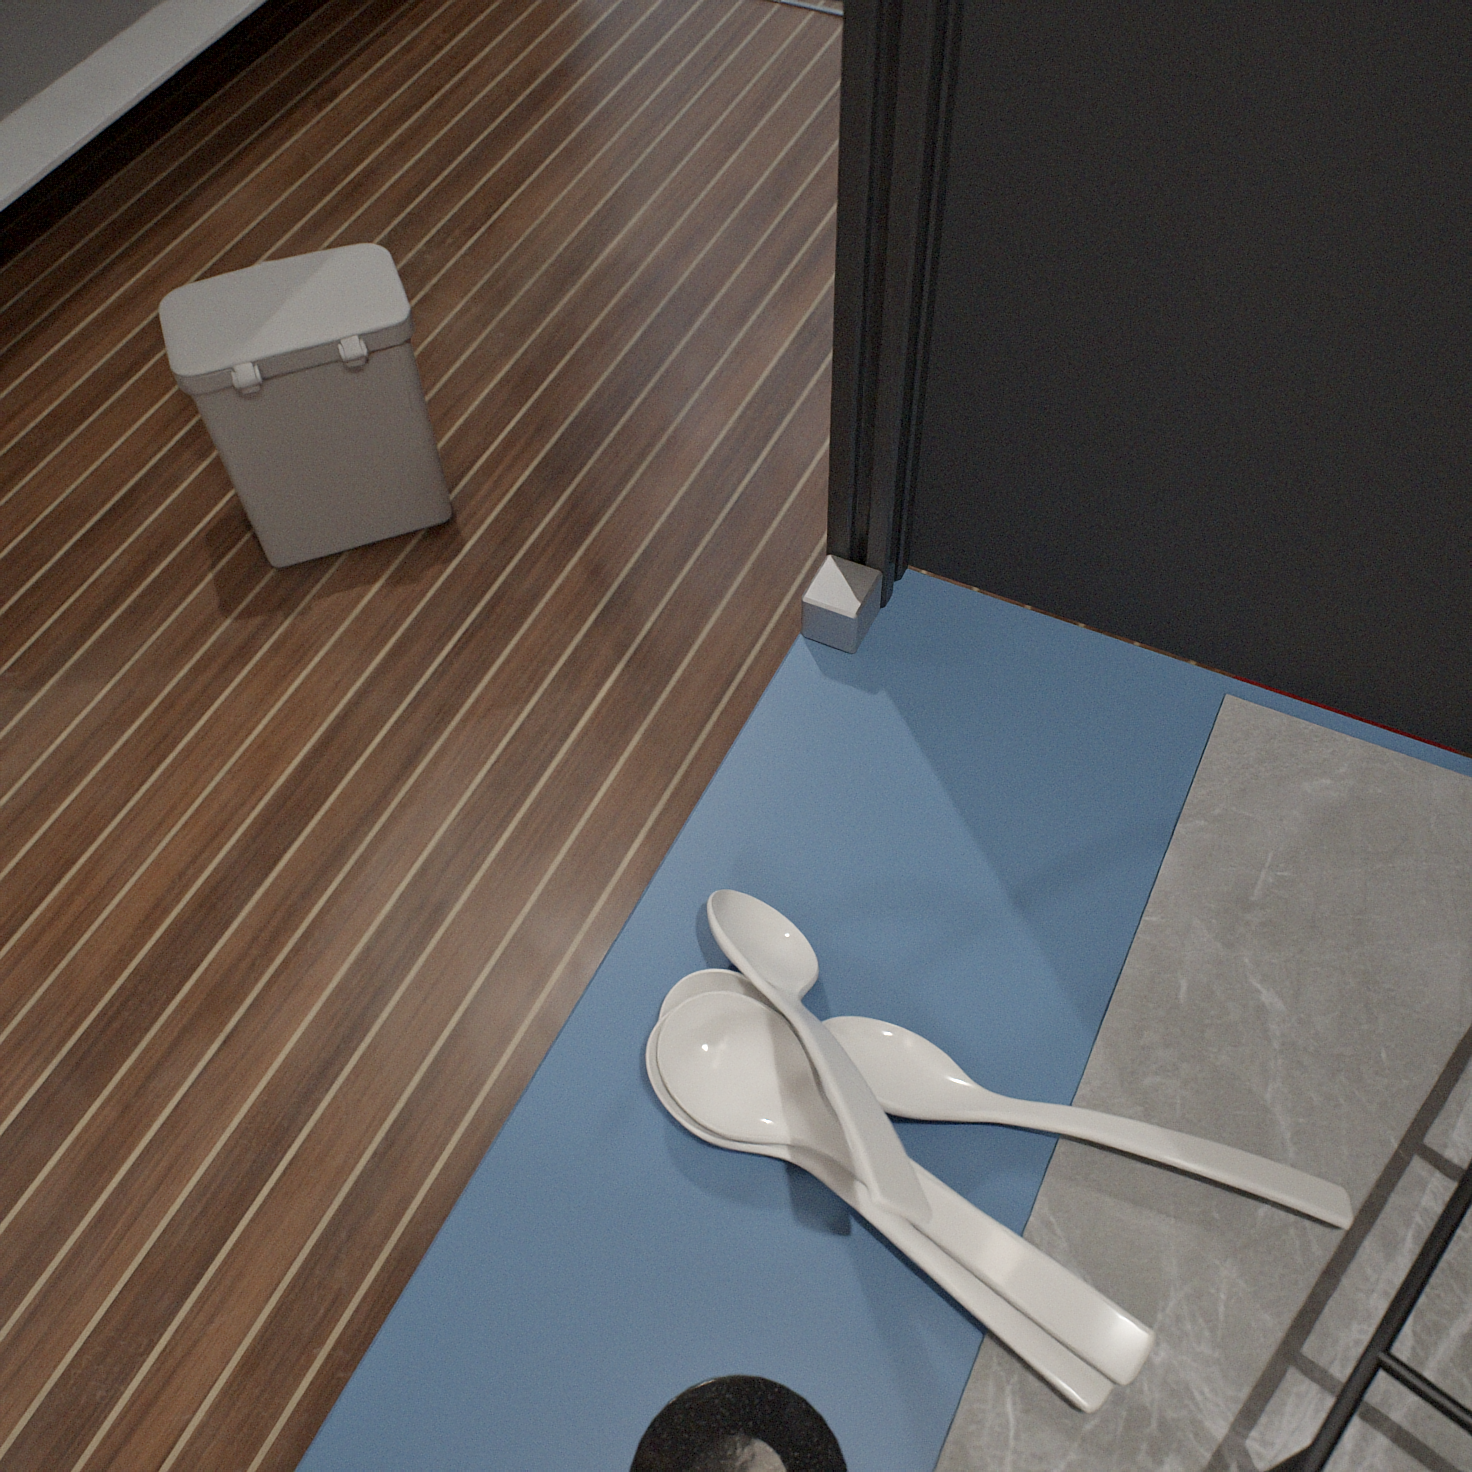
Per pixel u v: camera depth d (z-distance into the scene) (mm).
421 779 1530
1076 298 517
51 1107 1329
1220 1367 461
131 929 1435
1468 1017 527
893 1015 538
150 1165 1294
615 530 1733
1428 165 427
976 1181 501
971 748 607
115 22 2012
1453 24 395
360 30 2423
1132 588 613
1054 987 542
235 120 2276
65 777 1546
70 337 1976
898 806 591
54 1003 1390
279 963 1408
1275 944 547
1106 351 528
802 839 584
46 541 1751
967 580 657
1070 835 581
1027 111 471
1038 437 574
